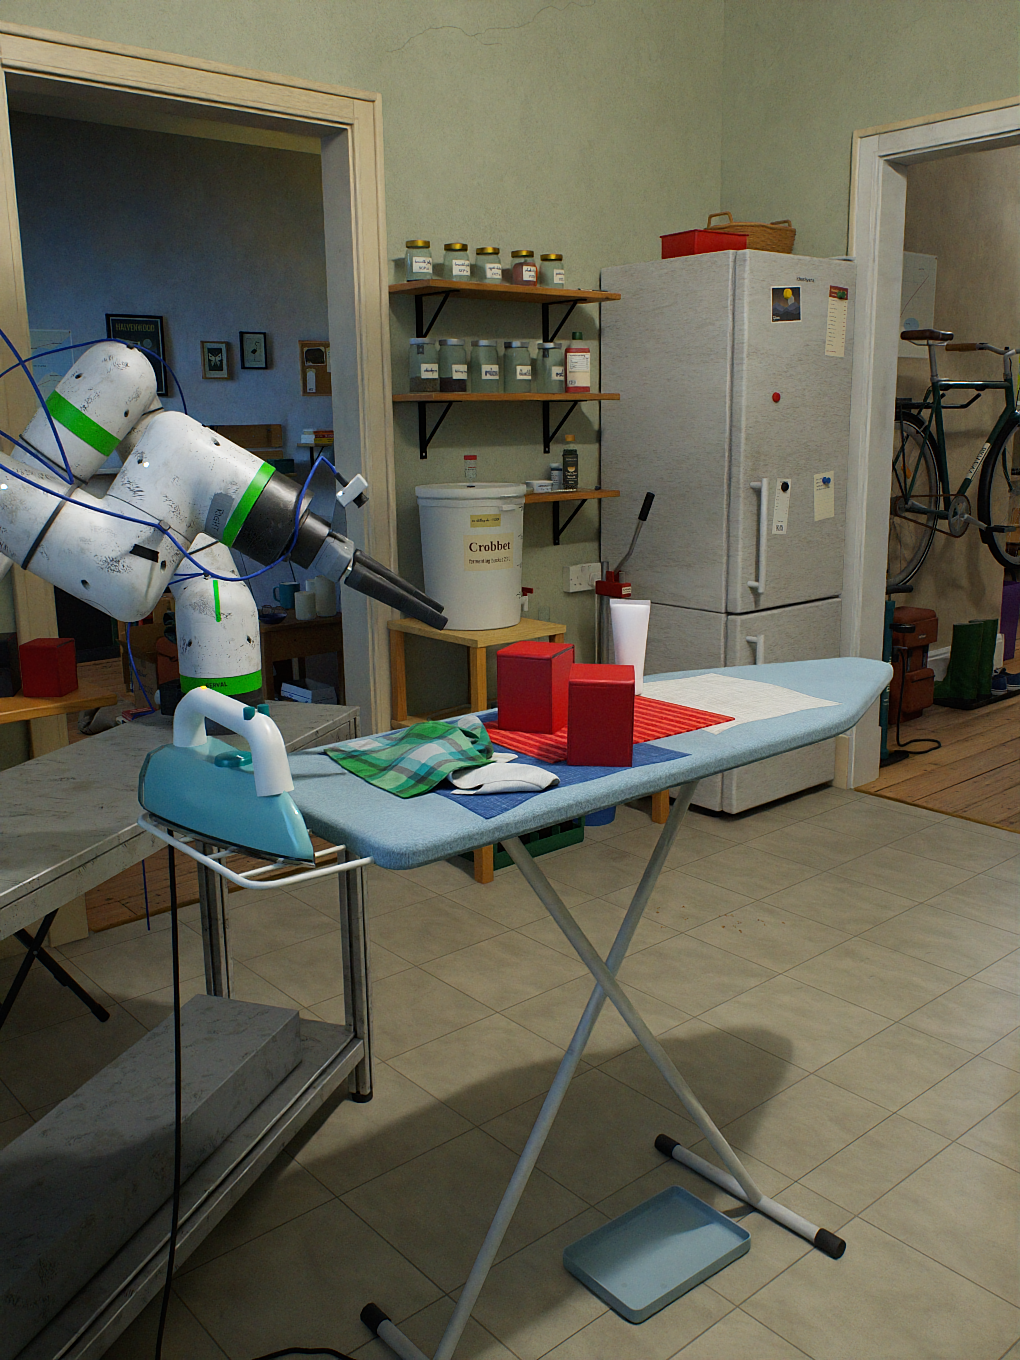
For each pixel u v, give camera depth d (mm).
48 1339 1514
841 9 3747
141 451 1279
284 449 7493
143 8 2816
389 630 3531
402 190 3353
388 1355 1675
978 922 3054
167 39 2864
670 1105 2268
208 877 2304
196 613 1942
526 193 3641
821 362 3712
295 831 1167
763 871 3412
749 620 3671
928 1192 2006
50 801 1644
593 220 3834
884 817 3849
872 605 4054
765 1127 2194
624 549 3959
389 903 3226
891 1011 2610
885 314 3848
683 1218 1946
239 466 1295
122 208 6615
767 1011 2618
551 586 3955
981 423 5595
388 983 2772
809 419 3716
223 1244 1904
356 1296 1788
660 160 3987
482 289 3316
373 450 3400
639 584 3930
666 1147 2105
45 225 6364
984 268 5409
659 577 3858
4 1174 1684
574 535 3988
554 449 3872
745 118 4075
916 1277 1810
